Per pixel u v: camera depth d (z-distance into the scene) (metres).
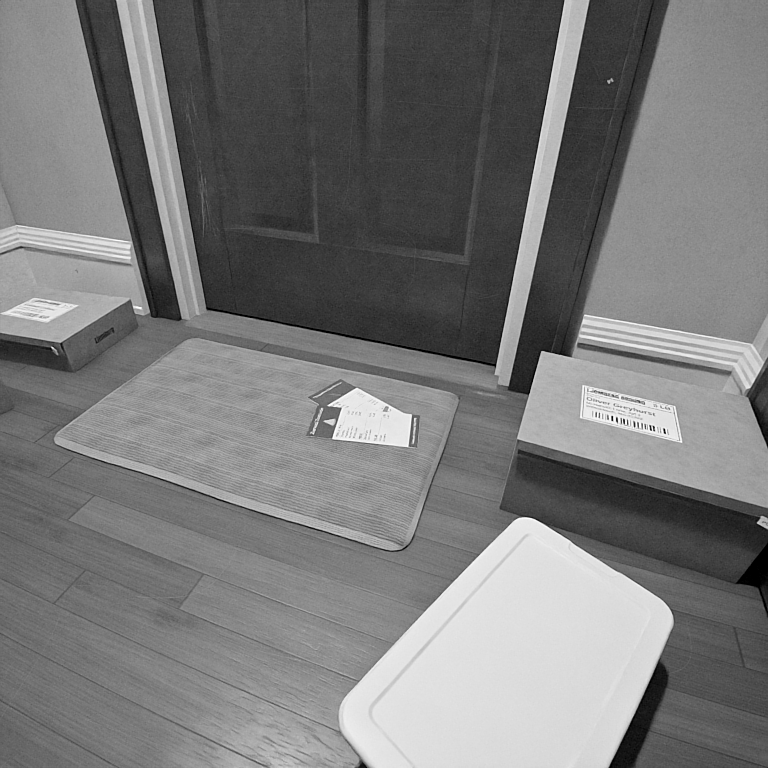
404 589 0.660
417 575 0.679
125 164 1.097
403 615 0.628
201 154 1.110
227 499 0.779
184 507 0.768
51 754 0.479
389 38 0.863
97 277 1.325
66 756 0.479
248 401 0.993
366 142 0.985
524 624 0.503
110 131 1.055
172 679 0.550
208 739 0.500
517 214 0.951
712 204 0.775
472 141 0.917
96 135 1.100
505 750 0.405
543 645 0.484
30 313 1.143
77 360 1.086
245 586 0.656
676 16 0.666
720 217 0.781
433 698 0.440
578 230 0.853
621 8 0.671
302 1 0.883
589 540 0.738
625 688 0.446
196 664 0.566
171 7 0.953
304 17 0.896
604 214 0.839
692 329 0.891
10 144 1.199
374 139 0.973
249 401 0.993
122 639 0.586
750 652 0.592
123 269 1.276
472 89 0.867
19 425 0.922
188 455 0.850
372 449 0.879
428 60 0.862
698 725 0.521
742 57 0.665
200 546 0.707
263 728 0.512
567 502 0.723
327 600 0.643
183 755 0.487
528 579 0.548
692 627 0.620
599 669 0.464
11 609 0.610
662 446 0.688
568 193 0.827
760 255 0.789
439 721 0.423
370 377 1.084
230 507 0.772
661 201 0.798
